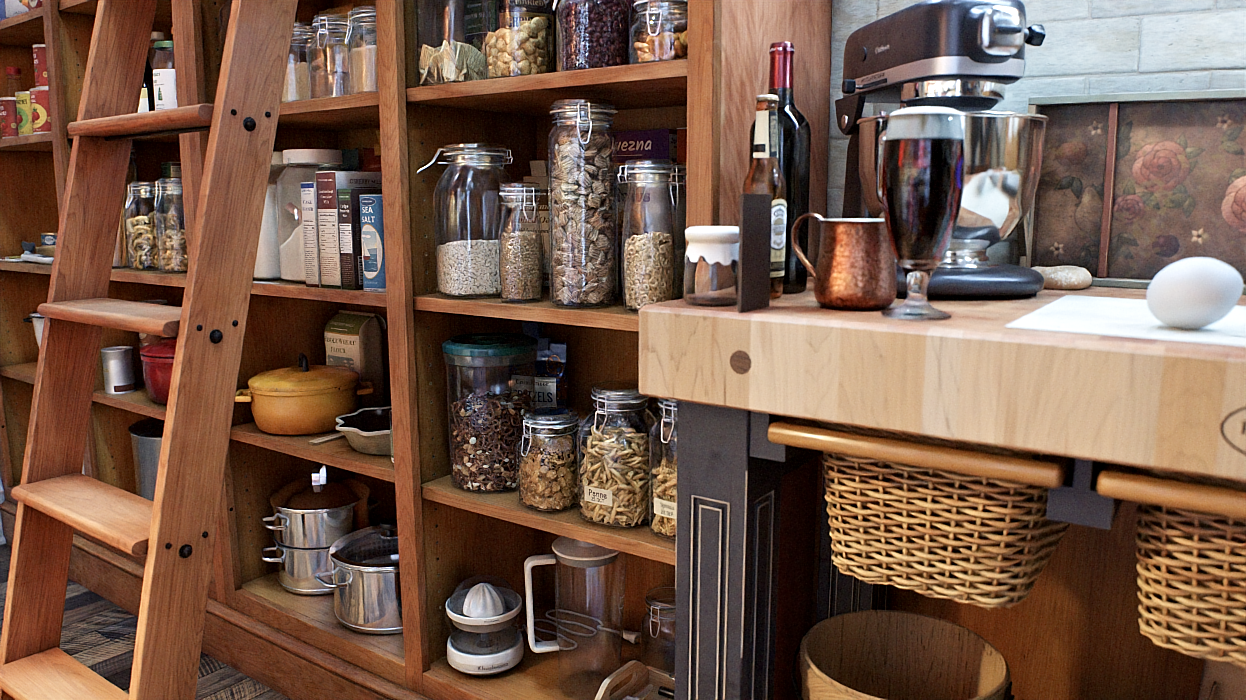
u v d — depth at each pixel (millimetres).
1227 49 1127
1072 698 1355
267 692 1912
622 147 1589
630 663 1557
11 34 2440
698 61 1158
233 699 1882
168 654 1137
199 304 1131
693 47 1159
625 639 1776
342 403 1922
